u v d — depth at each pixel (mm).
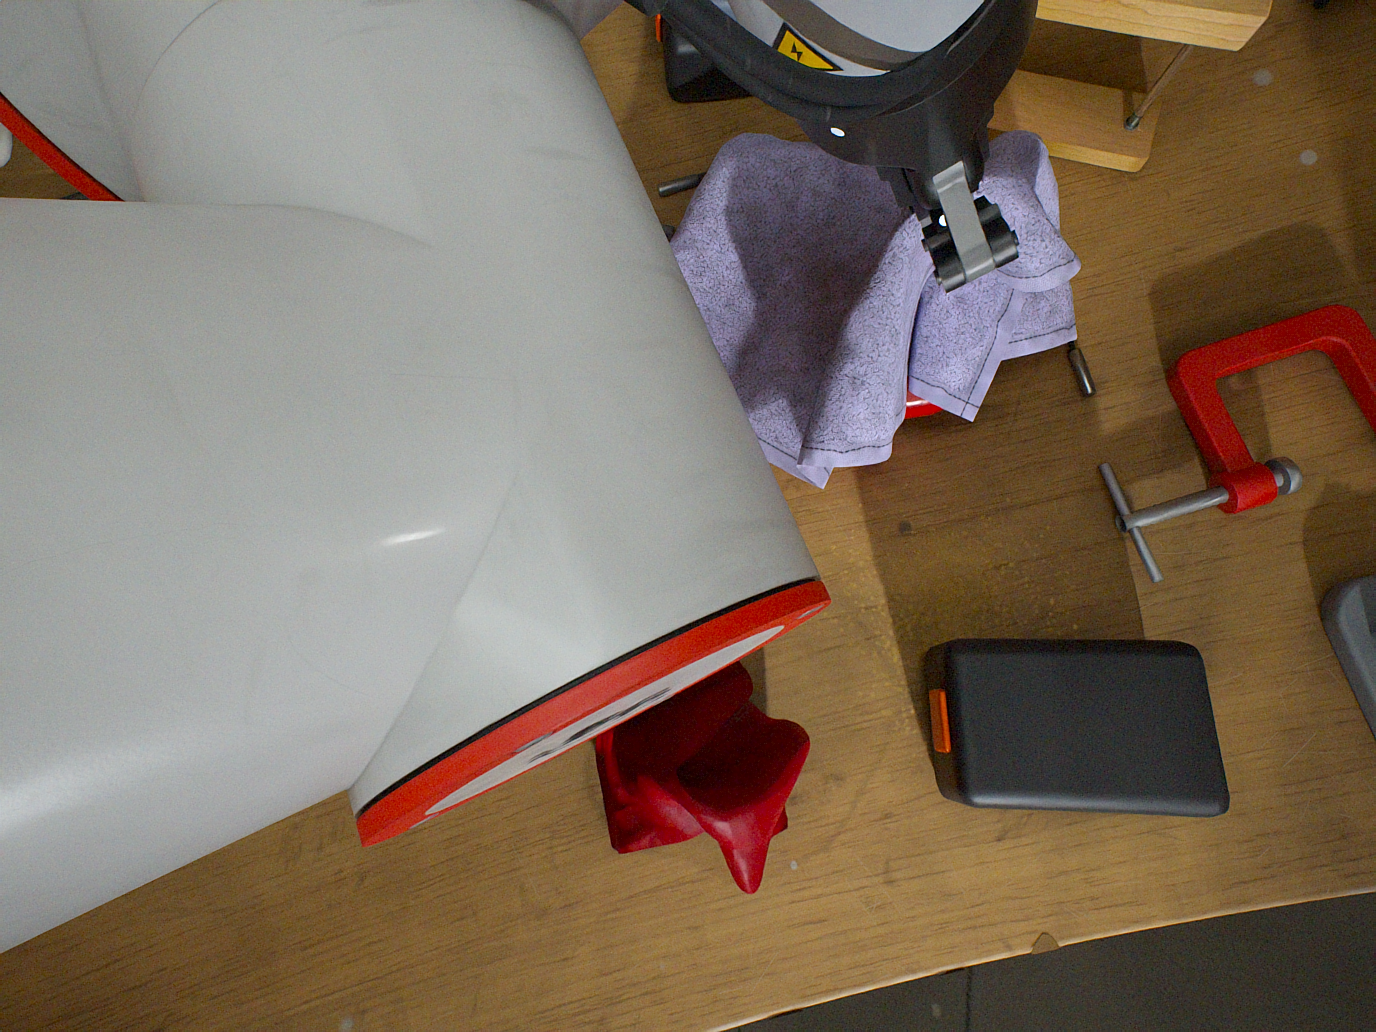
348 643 100
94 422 86
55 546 83
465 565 107
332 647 99
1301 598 494
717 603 111
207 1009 459
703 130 565
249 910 468
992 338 468
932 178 280
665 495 114
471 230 119
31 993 464
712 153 561
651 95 571
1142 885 464
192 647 90
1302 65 563
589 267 124
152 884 472
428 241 117
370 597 100
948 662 442
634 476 113
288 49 124
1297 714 482
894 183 318
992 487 510
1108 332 530
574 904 465
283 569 94
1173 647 441
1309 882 465
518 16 138
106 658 86
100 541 85
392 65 124
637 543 110
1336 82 560
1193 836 469
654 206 554
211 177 126
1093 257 540
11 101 153
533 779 478
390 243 115
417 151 121
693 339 134
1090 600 495
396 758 111
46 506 83
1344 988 1260
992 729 431
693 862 468
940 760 456
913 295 438
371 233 115
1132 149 540
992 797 426
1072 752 429
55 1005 462
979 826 470
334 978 460
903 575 500
